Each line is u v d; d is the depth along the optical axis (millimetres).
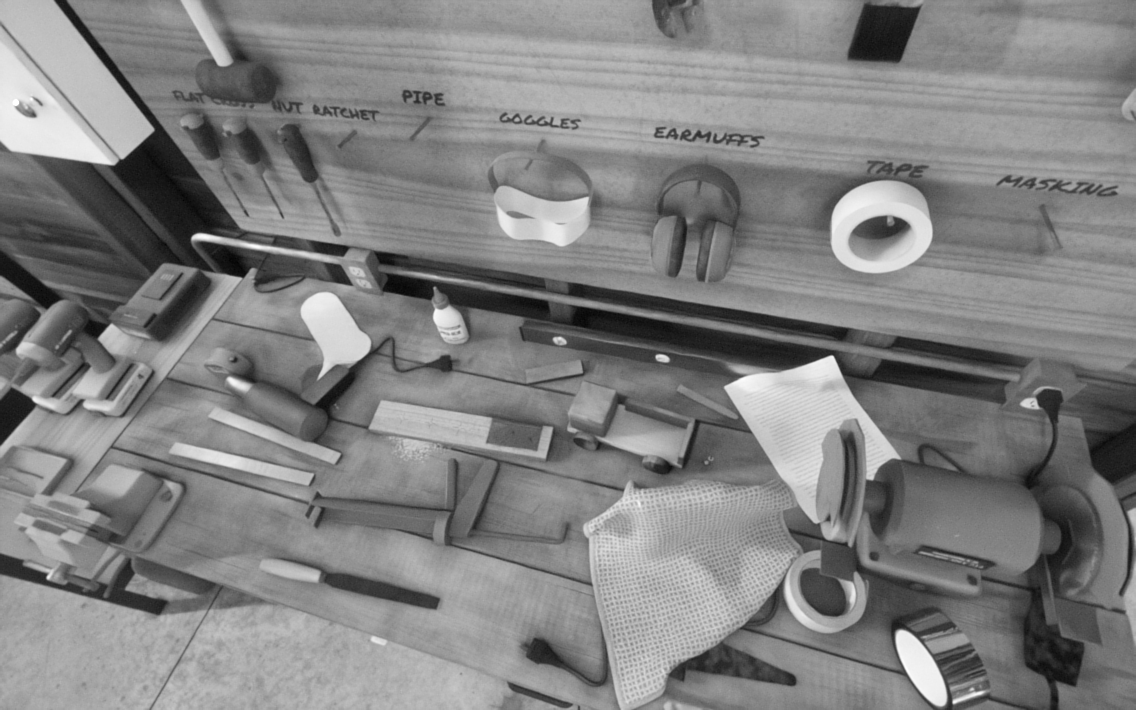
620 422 1057
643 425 1049
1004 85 613
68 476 1130
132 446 1158
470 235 1071
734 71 682
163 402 1214
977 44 589
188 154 1111
